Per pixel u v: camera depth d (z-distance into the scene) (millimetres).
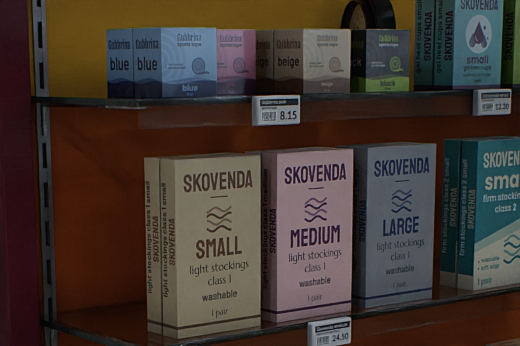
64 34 1616
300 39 1545
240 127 1810
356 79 1626
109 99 1431
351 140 1942
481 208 1785
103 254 1707
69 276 1681
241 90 1570
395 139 1998
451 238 1822
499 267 1830
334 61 1576
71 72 1631
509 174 1809
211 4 1744
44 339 1674
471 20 1710
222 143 1795
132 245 1733
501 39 1751
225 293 1534
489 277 1820
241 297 1550
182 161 1464
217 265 1520
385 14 1761
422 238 1724
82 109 1650
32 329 1617
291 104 1503
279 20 1819
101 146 1677
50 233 1651
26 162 1571
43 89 1610
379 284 1690
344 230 1634
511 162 1807
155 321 1535
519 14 1765
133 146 1707
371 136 1966
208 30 1455
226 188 1508
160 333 1530
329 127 1911
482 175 1774
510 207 1822
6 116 1544
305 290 1612
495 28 1740
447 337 2149
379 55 1620
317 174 1591
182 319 1503
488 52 1740
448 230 1824
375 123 1966
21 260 1590
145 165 1506
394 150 1665
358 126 1946
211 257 1513
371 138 1966
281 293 1589
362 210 1660
